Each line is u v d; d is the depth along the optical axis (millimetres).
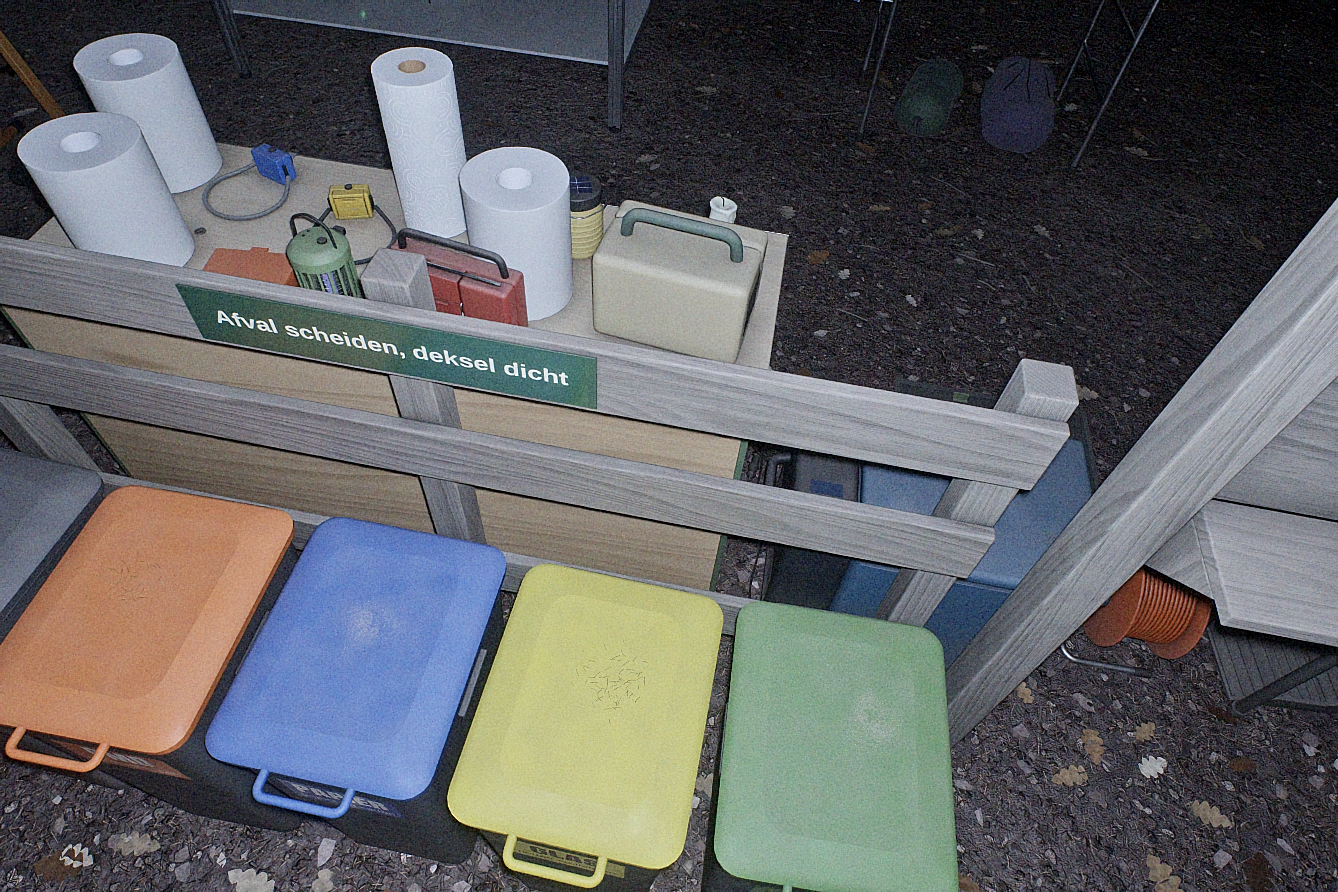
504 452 1123
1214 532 868
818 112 3116
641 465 1111
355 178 1520
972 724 1419
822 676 1081
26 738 1215
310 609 1094
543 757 994
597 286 1213
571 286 1340
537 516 1511
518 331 946
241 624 1094
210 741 994
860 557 1164
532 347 946
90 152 1174
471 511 1360
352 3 2940
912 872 943
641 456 1310
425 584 1128
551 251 1227
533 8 3002
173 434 1522
